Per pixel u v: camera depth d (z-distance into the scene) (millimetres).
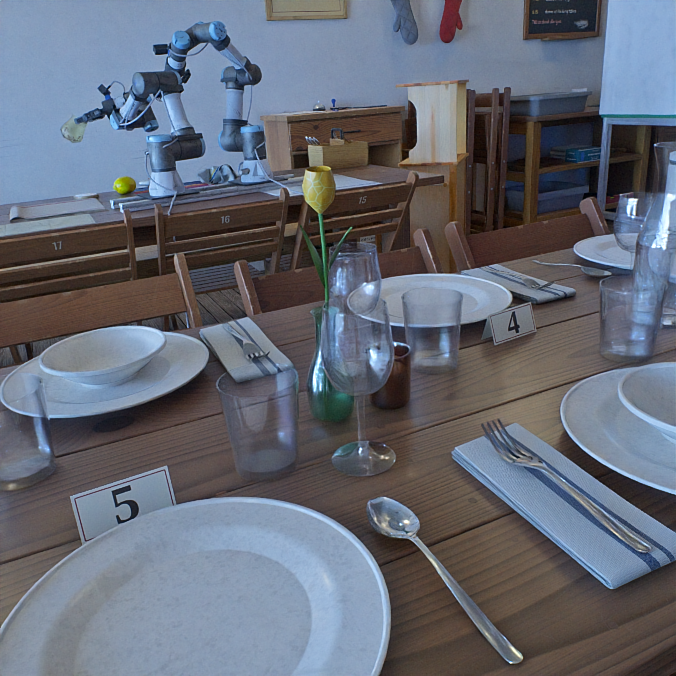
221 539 526
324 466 643
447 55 4430
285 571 491
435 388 791
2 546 559
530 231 1542
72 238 1885
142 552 513
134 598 475
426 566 501
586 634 430
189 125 2351
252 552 514
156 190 2295
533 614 449
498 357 866
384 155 4189
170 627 446
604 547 489
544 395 754
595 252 1265
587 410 675
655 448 615
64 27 3402
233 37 3786
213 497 607
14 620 449
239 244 3053
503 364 843
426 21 4287
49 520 590
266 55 3900
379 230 2459
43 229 2015
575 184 4863
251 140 2441
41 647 427
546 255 1334
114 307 1272
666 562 478
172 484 632
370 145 3917
